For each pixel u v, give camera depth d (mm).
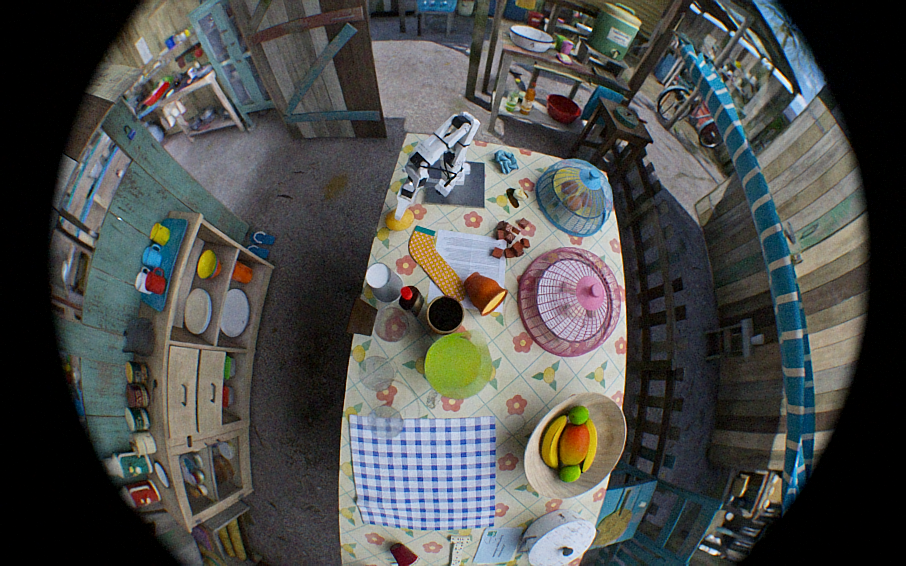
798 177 563
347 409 528
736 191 1334
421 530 415
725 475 917
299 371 1198
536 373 599
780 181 778
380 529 402
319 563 656
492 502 462
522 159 834
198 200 907
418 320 623
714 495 837
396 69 2203
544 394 581
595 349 630
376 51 2374
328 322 1318
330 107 1461
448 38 2602
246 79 1236
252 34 738
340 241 1490
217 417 735
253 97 1439
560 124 1728
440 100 2024
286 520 781
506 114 1707
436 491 468
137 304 498
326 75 1193
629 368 1349
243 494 705
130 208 423
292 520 794
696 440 1135
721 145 2409
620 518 623
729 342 1223
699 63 692
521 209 759
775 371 700
